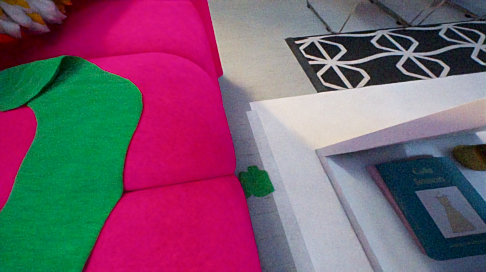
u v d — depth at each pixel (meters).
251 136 0.515
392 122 0.536
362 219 0.363
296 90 0.608
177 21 0.196
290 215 0.405
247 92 0.604
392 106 0.568
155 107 0.121
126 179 0.102
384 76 0.635
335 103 0.575
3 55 0.163
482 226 0.328
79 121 0.111
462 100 0.580
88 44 0.168
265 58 0.697
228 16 0.861
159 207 0.095
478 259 0.328
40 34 0.156
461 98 0.584
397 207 0.360
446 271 0.319
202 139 0.129
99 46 0.168
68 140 0.105
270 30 0.797
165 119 0.119
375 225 0.357
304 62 0.677
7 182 0.099
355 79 0.629
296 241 0.380
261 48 0.730
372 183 0.400
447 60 0.680
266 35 0.777
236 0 0.945
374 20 0.837
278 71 0.658
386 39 0.751
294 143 0.501
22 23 0.133
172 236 0.087
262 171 0.455
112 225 0.087
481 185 0.397
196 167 0.119
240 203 0.141
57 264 0.074
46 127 0.110
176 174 0.110
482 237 0.319
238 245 0.107
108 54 0.170
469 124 0.153
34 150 0.103
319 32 0.788
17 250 0.079
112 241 0.082
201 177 0.124
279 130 0.523
